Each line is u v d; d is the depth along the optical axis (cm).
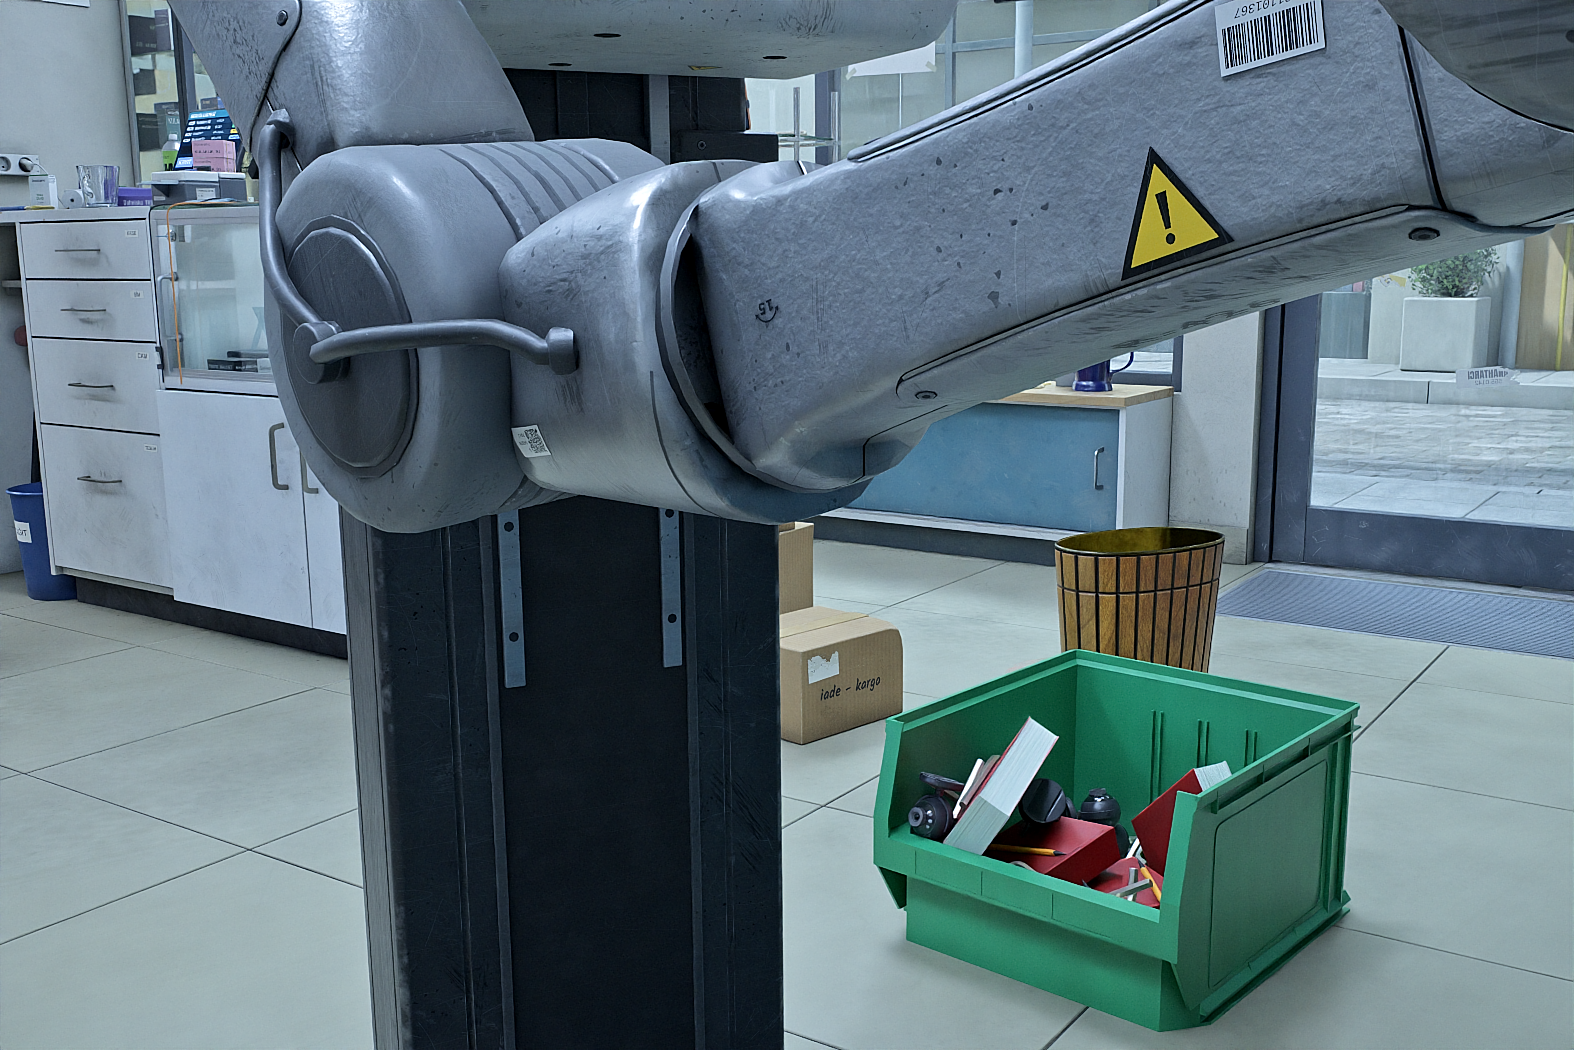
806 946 188.2
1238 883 171.3
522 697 82.7
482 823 82.9
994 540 419.1
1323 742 185.2
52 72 413.7
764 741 89.6
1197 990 166.5
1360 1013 170.5
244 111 43.7
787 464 32.4
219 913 199.2
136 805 238.7
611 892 86.9
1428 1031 166.5
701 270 33.0
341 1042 166.3
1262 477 409.0
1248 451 405.0
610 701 84.9
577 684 83.9
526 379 36.4
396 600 78.9
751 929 91.3
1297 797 181.2
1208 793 160.8
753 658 88.3
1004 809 179.3
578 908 86.2
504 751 82.7
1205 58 23.8
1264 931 178.5
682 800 87.9
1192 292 24.9
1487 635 333.7
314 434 41.4
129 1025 170.4
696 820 88.3
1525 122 20.5
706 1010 90.9
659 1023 89.7
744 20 62.0
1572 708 281.4
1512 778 244.9
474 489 38.5
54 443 362.8
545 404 36.1
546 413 36.2
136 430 342.9
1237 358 402.7
